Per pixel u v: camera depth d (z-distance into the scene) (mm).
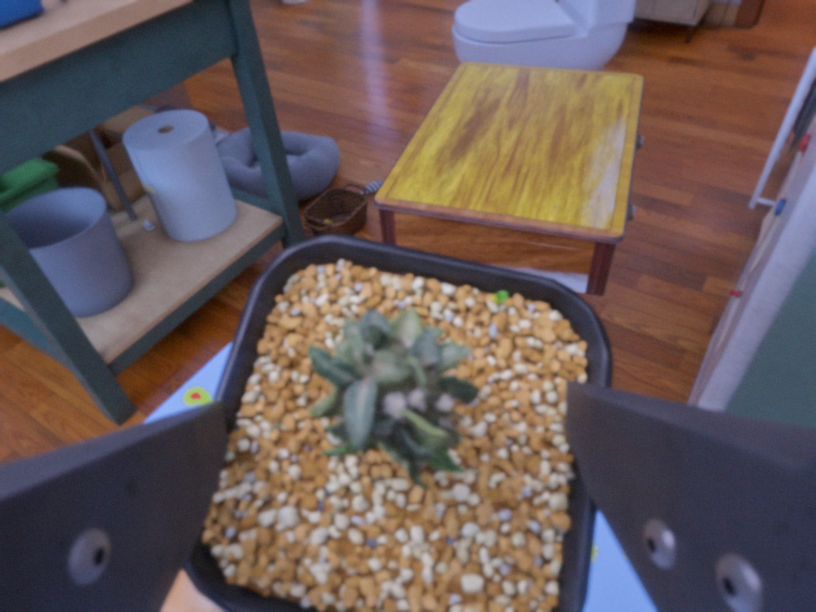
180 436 90
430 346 84
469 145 1006
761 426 69
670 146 2294
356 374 79
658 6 2927
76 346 1314
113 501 74
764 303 857
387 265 127
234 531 109
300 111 2715
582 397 100
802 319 813
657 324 1637
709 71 2738
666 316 1657
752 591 60
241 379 118
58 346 1284
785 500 56
